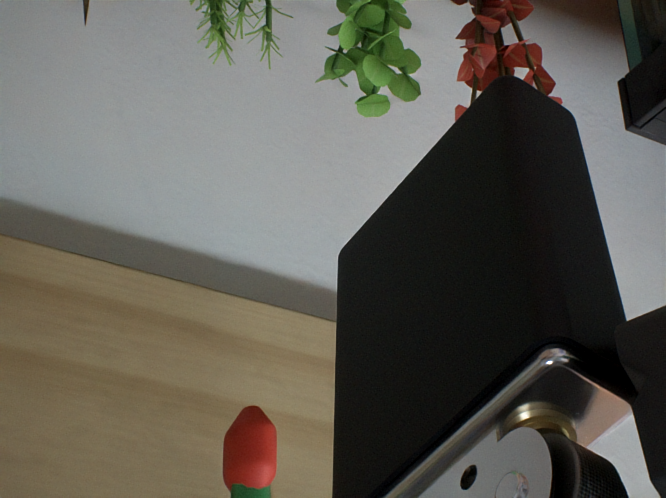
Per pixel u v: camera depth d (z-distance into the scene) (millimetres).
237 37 428
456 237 113
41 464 302
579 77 519
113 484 309
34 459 302
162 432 323
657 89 416
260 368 348
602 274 103
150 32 409
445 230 115
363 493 104
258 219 394
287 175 410
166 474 318
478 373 98
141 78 397
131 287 339
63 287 328
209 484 323
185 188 385
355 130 436
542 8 529
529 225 103
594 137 504
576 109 507
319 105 433
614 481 88
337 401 118
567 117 123
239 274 380
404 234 123
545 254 100
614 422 95
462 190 116
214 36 327
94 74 388
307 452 343
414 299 114
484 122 120
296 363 355
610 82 528
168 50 409
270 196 402
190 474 321
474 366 99
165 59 406
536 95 122
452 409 98
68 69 384
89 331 326
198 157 394
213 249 380
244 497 273
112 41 398
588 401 94
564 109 124
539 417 94
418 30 480
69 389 315
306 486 338
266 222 396
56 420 310
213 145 399
